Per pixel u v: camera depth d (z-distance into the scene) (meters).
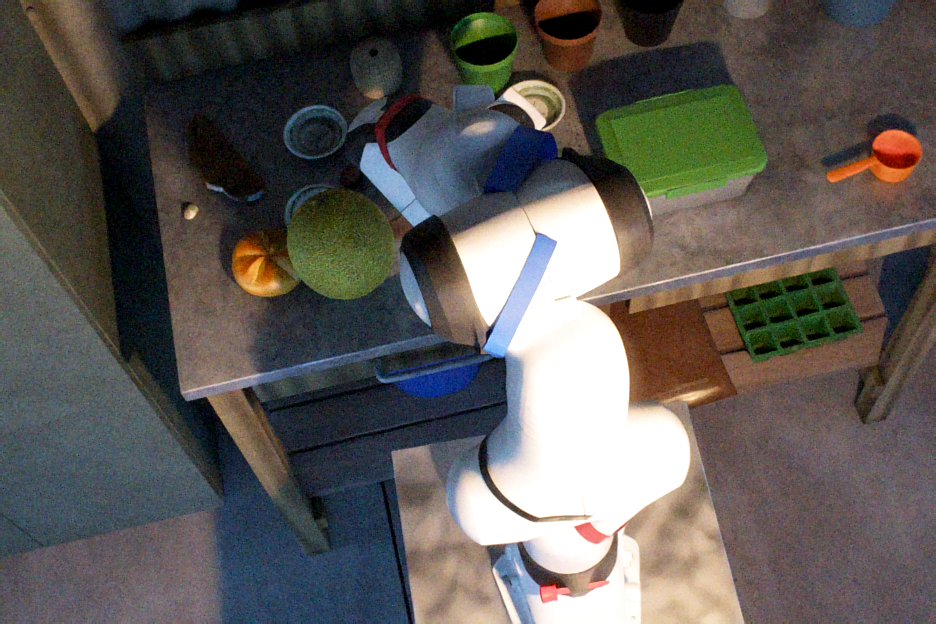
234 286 1.749
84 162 1.916
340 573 2.450
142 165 2.142
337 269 1.626
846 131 1.803
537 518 1.218
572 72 1.883
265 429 1.913
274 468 2.032
